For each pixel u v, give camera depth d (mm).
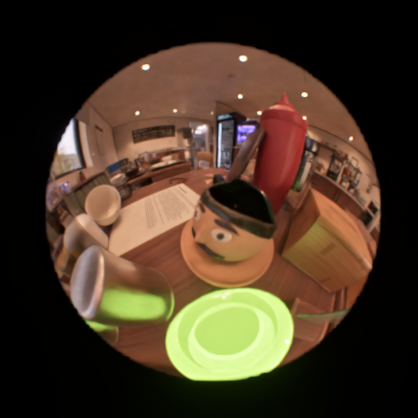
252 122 1035
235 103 1137
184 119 2082
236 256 60
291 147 69
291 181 102
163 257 98
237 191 111
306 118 581
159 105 903
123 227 127
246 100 918
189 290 70
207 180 291
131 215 156
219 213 57
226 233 54
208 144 3372
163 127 1857
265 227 53
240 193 112
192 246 104
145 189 263
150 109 925
